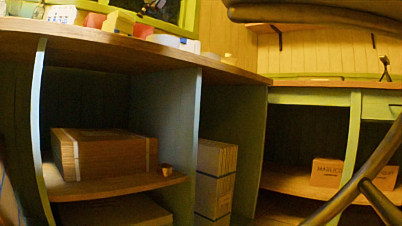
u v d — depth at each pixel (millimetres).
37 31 282
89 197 418
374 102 727
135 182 562
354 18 346
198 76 686
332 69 1446
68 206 540
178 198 717
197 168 904
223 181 865
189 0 1343
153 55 542
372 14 328
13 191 462
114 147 575
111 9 859
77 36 360
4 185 338
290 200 1401
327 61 1476
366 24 337
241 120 1145
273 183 1191
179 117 728
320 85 903
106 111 906
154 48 519
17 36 268
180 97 729
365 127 1227
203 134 1323
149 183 571
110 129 785
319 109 1518
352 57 1319
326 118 1471
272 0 424
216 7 1471
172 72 767
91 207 586
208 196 853
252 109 1103
